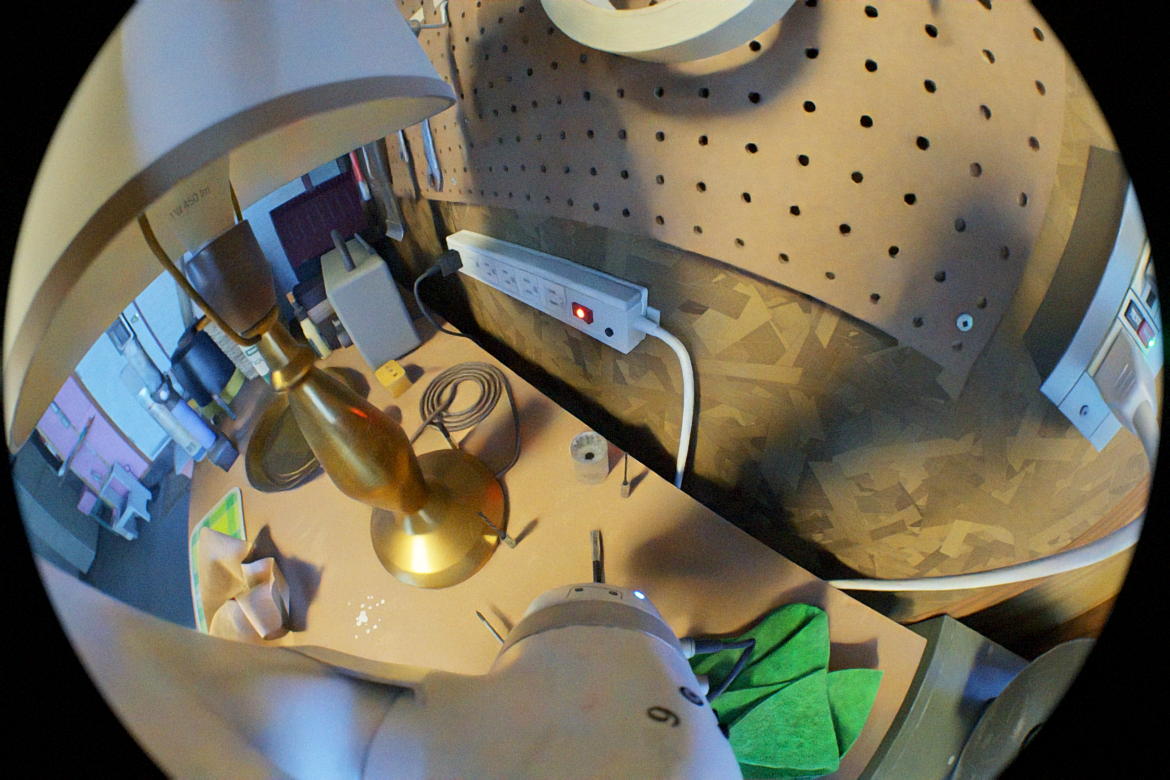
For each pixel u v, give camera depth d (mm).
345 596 205
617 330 259
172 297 361
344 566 226
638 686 53
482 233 380
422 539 227
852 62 57
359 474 161
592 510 267
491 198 281
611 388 377
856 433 174
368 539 249
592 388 410
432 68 70
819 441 203
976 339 73
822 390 182
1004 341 69
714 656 156
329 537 247
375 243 915
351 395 161
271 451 326
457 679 58
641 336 278
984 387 86
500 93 188
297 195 521
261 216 503
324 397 141
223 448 293
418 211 491
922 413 127
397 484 184
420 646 181
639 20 68
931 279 83
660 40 70
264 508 263
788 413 214
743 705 115
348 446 153
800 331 174
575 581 223
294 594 195
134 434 830
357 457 158
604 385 385
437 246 514
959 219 62
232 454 309
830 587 181
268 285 100
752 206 133
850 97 68
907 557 168
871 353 143
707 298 215
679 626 189
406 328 420
